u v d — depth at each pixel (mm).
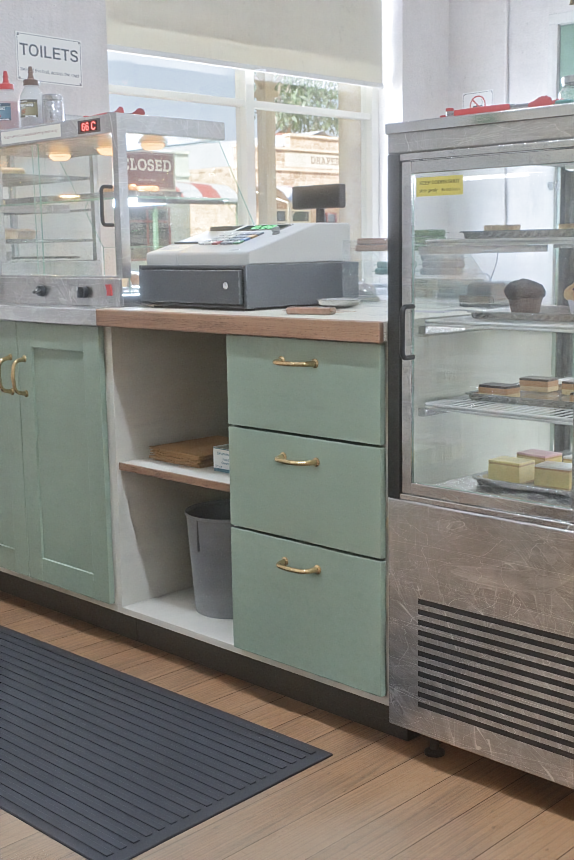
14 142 3235
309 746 2425
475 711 2217
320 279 2852
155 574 3108
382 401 2291
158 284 2879
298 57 5467
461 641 2221
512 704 2153
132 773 2313
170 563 3143
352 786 2256
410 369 2233
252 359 2532
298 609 2527
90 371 2970
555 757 2100
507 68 5881
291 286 2779
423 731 2319
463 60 6076
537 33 5747
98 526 3031
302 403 2439
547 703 2097
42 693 2739
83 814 2143
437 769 2323
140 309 2845
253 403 2547
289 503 2506
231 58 5161
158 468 2886
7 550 3378
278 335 2444
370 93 5970
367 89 5981
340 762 2361
